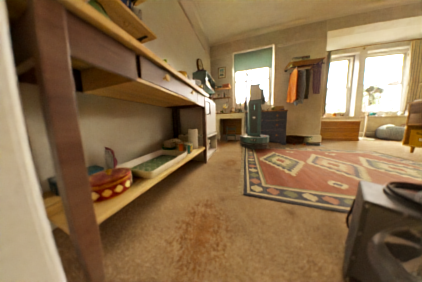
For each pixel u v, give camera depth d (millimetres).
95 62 307
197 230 489
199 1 1844
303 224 500
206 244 431
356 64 2620
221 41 2775
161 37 1187
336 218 520
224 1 1850
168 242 441
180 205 646
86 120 622
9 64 165
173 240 449
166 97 737
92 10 275
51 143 244
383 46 2382
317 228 476
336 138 2484
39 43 212
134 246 426
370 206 268
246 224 513
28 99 439
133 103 897
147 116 1034
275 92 2552
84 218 282
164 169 653
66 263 364
